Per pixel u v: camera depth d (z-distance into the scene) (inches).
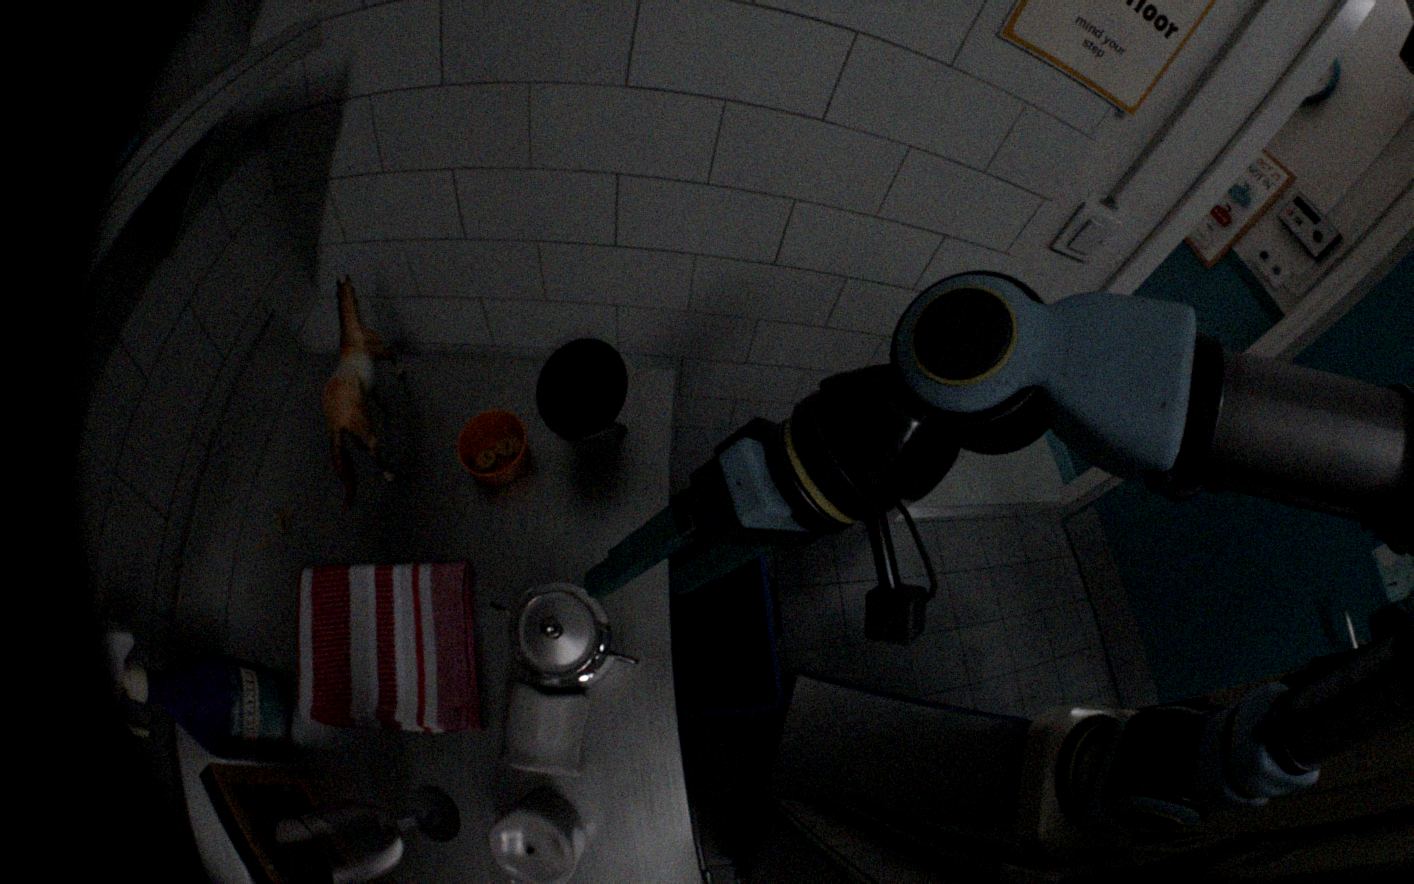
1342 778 13.81
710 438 35.03
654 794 12.47
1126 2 11.69
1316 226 36.80
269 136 6.23
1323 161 34.69
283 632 7.99
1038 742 17.28
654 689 14.64
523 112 12.42
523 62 10.76
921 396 7.24
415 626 11.44
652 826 11.74
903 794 38.86
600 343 17.53
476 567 14.02
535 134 13.39
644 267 20.60
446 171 12.98
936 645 56.12
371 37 6.59
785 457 8.21
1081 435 6.37
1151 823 11.66
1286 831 15.08
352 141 9.47
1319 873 7.00
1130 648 59.90
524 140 13.41
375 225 13.18
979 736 44.93
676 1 10.81
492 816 9.43
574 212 16.99
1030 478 78.60
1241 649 43.54
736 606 39.91
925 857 19.13
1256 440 5.11
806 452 7.87
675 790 12.83
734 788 38.88
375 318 17.29
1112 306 6.14
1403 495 3.75
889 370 7.82
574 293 20.78
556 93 12.32
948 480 71.54
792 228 20.52
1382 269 29.12
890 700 44.31
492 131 12.52
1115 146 18.60
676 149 15.89
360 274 14.73
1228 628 45.90
